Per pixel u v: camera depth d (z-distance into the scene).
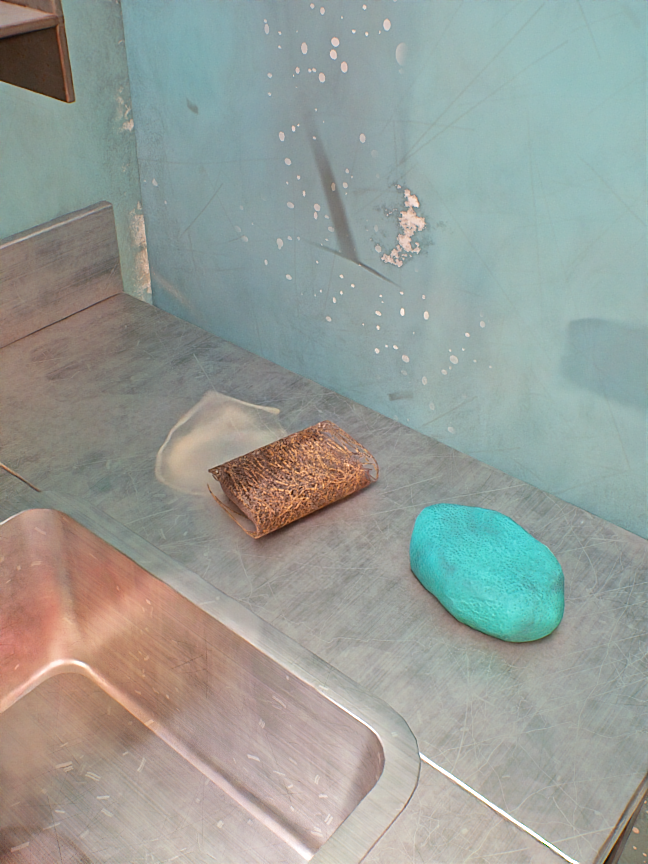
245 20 0.602
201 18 0.627
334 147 0.603
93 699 0.592
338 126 0.592
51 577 0.578
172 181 0.728
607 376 0.547
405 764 0.413
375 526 0.542
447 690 0.447
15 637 0.579
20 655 0.588
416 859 0.379
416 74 0.536
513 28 0.485
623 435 0.559
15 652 0.583
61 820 0.524
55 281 0.714
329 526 0.542
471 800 0.400
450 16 0.505
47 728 0.574
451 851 0.382
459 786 0.408
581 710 0.438
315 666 0.457
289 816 0.514
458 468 0.586
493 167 0.532
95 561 0.547
